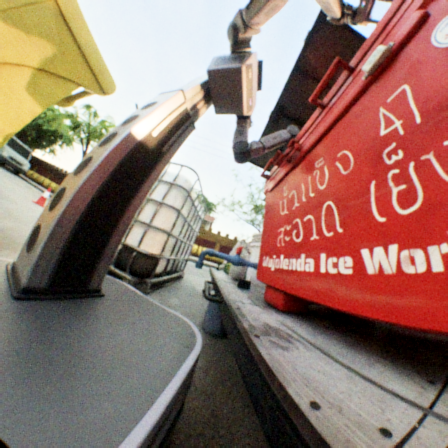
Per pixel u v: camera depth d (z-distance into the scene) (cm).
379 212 11.6
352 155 17.2
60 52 24.2
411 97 7.4
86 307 15.7
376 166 12.8
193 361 15.1
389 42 7.5
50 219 13.6
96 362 8.0
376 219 11.8
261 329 15.5
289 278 24.8
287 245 29.8
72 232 16.4
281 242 32.9
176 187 109.0
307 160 31.1
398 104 9.2
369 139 14.1
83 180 17.3
